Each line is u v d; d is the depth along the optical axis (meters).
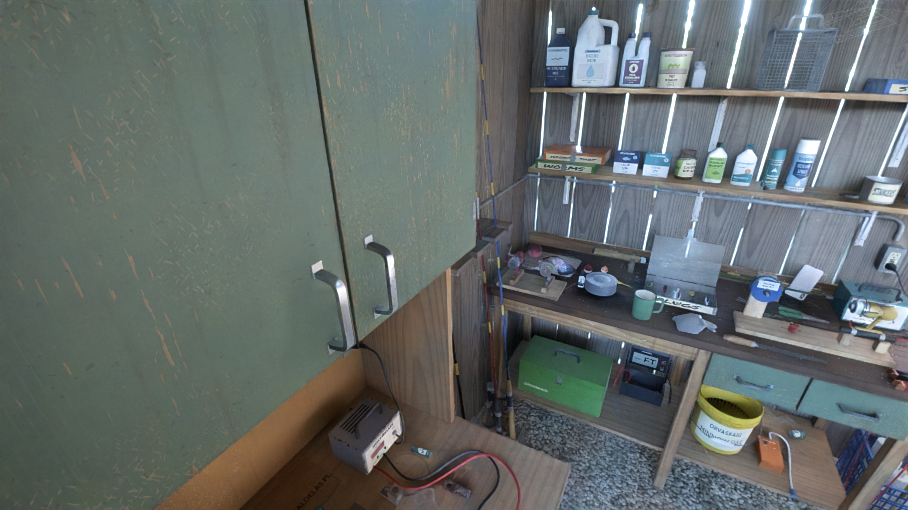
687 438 1.722
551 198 2.055
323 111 0.380
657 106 1.654
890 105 1.290
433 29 0.509
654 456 1.884
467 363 1.859
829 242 1.529
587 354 1.968
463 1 0.558
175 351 0.298
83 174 0.228
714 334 1.389
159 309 0.282
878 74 1.277
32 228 0.212
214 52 0.280
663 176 1.640
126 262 0.257
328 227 0.416
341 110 0.399
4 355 0.211
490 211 1.737
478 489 0.849
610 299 1.621
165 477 0.308
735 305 1.556
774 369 1.278
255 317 0.357
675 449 1.616
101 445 0.263
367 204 0.464
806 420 1.780
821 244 1.546
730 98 1.516
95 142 0.230
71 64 0.213
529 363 1.929
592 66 1.547
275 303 0.374
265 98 0.323
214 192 0.301
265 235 0.350
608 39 1.647
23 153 0.203
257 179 0.332
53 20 0.202
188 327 0.304
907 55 1.223
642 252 1.889
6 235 0.203
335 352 0.466
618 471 1.819
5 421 0.215
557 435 2.017
